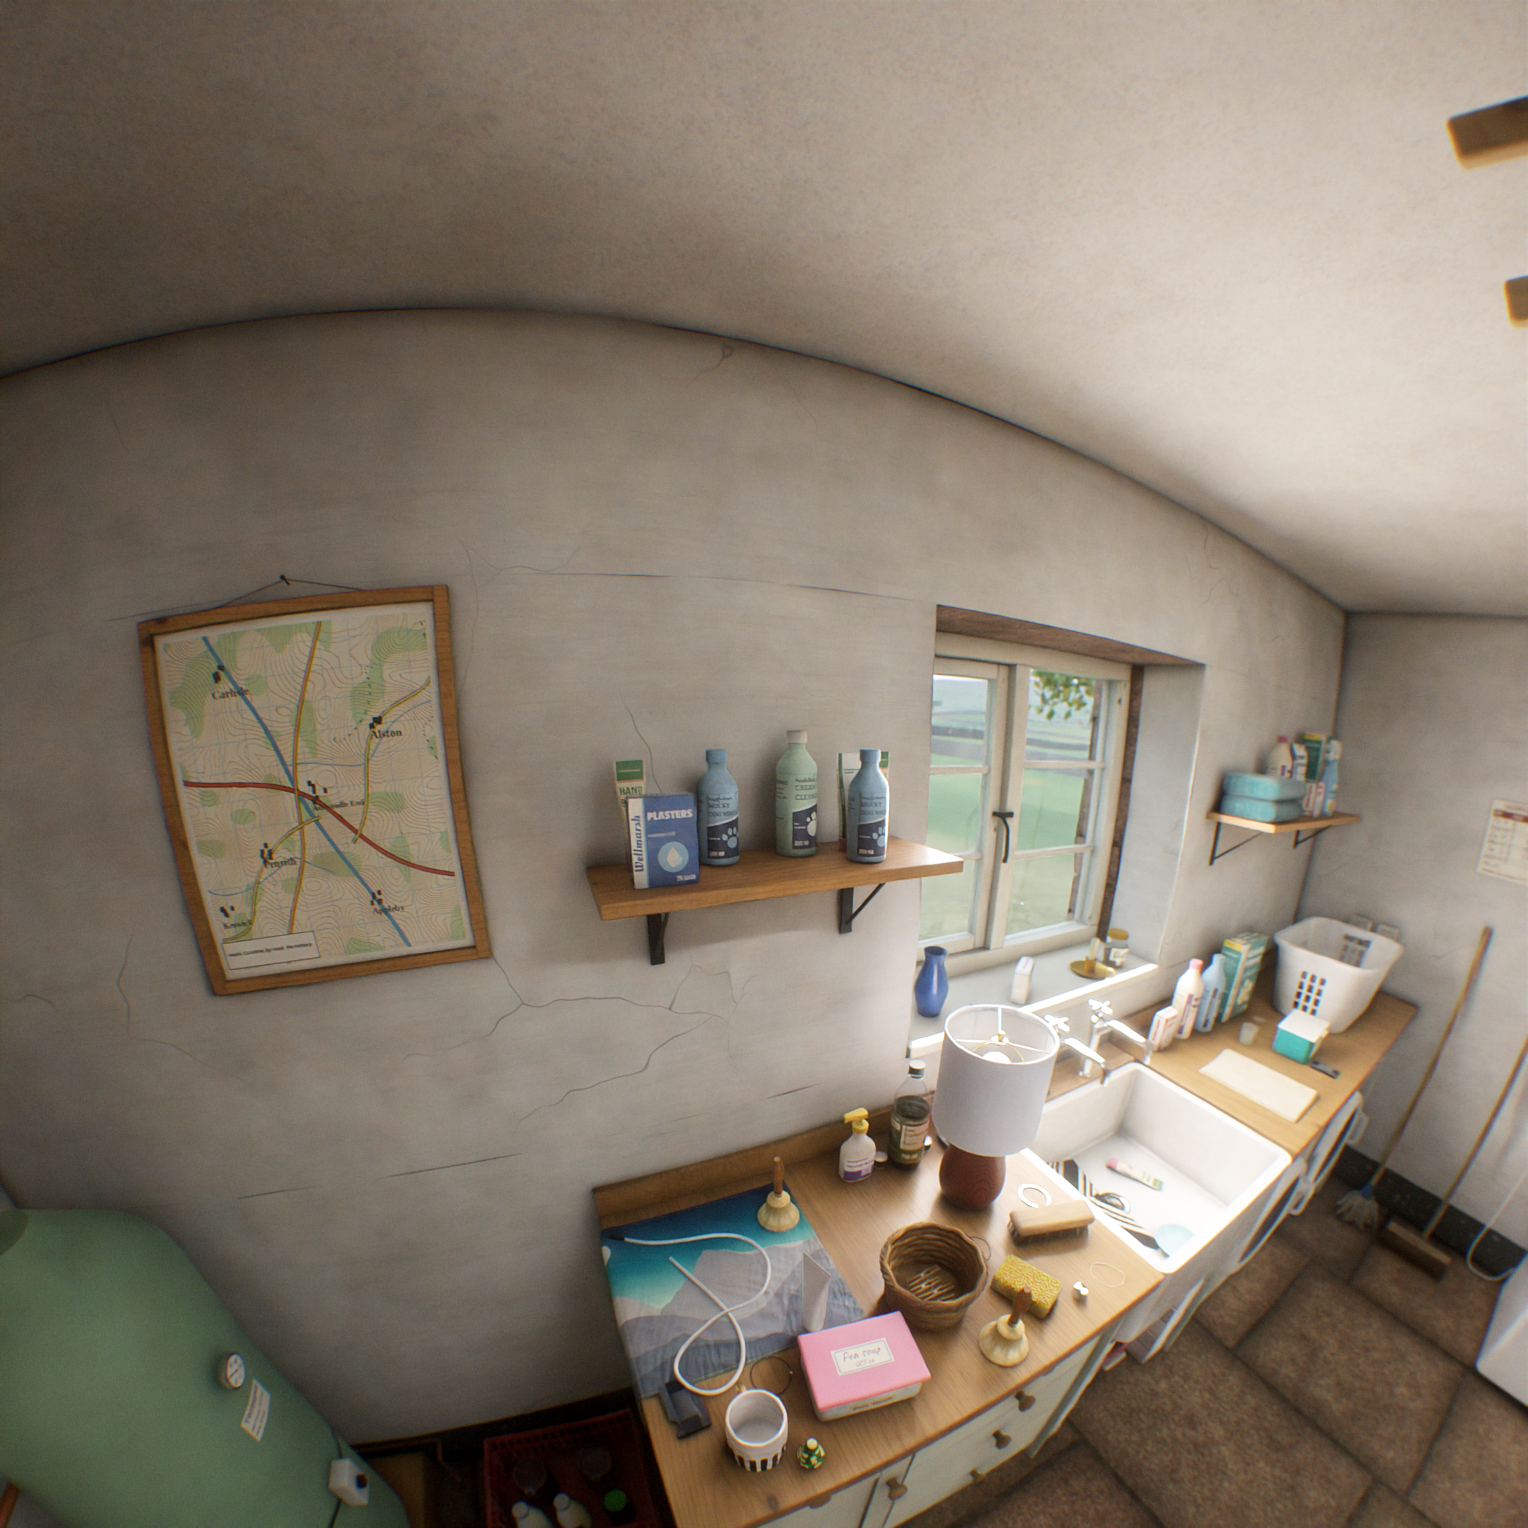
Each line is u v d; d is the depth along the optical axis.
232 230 0.270
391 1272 0.896
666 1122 1.039
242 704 0.574
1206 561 1.199
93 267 0.216
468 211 0.359
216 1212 0.723
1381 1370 1.060
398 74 0.178
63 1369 0.327
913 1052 1.227
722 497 0.749
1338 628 1.635
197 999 0.646
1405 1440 0.833
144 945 0.593
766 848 0.941
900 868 0.823
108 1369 0.372
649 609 0.761
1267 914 1.902
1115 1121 1.510
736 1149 1.126
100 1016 0.579
